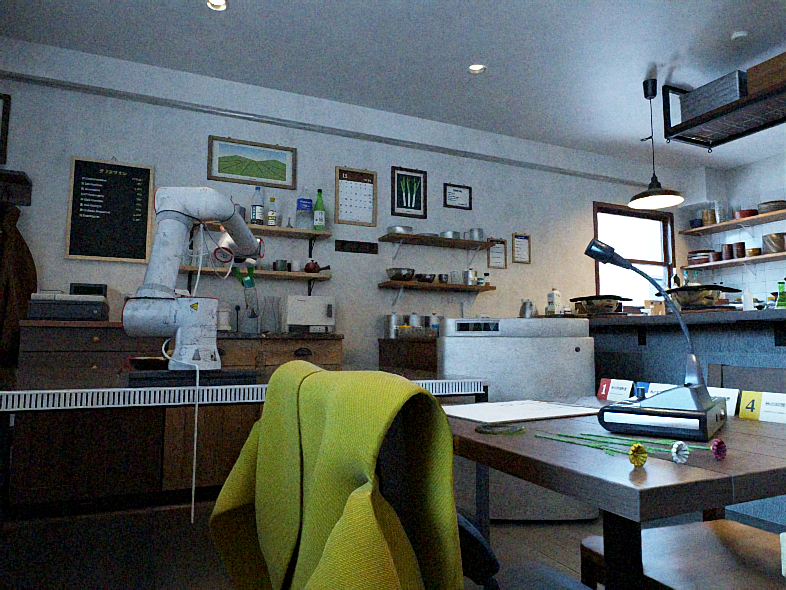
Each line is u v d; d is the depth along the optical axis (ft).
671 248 16.725
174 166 10.859
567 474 1.850
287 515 2.456
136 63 10.359
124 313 5.103
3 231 9.208
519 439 2.400
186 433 9.230
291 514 2.425
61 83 9.918
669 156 15.453
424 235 12.437
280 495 2.549
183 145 10.967
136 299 5.206
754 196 15.754
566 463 1.924
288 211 11.763
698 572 3.065
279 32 9.344
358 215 12.418
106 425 8.741
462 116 12.796
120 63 10.240
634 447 1.885
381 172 12.790
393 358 11.587
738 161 15.839
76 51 9.942
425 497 1.749
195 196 5.755
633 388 3.943
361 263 12.373
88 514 8.606
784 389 3.802
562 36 9.427
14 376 6.200
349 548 1.478
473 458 2.388
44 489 8.315
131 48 9.864
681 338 9.945
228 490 2.772
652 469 1.835
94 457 8.631
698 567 3.133
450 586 1.647
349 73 10.768
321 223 11.537
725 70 10.560
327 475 1.726
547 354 8.307
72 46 9.797
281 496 2.540
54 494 8.364
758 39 9.471
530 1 8.462
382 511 1.629
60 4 8.569
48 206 9.881
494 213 14.056
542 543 7.450
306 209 11.424
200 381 5.057
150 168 10.601
